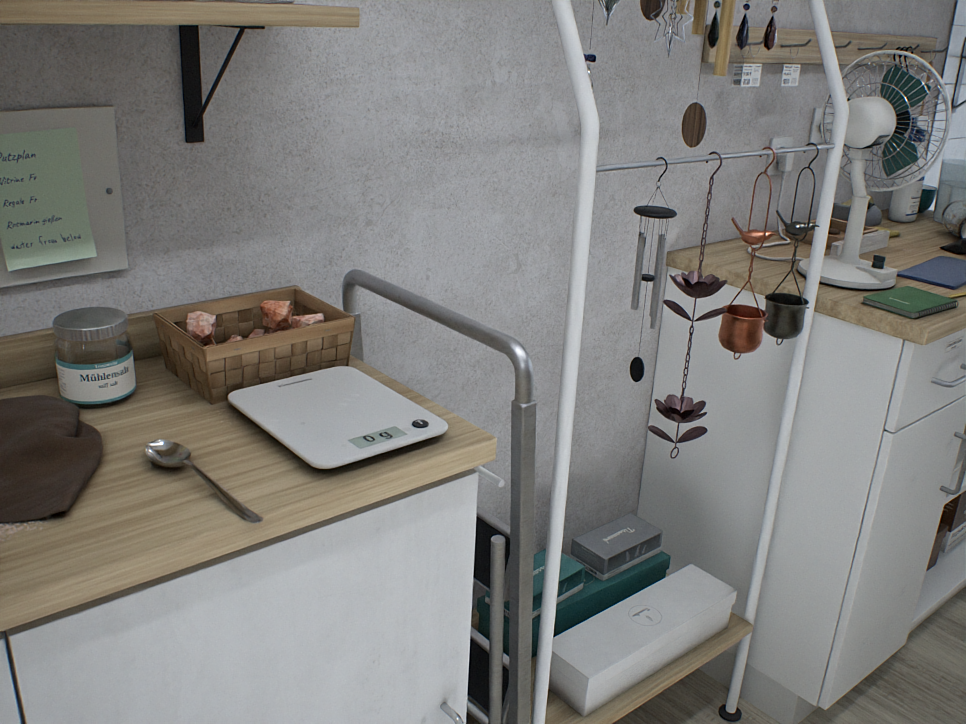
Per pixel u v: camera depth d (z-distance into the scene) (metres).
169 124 1.127
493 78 1.430
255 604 0.901
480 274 1.543
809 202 2.146
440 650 1.108
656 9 1.387
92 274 1.123
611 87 1.604
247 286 1.268
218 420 1.028
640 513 2.066
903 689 1.983
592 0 1.511
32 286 1.081
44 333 1.090
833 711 1.913
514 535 1.144
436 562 1.054
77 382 1.022
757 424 1.771
